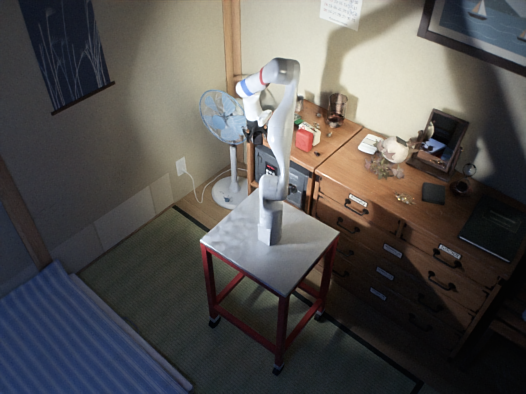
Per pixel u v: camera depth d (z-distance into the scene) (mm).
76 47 1975
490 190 2086
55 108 2041
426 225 1939
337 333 2425
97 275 2658
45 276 2434
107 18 2023
